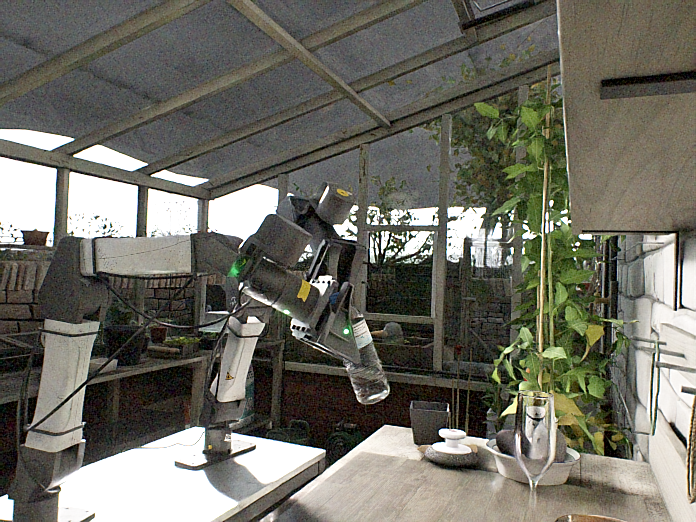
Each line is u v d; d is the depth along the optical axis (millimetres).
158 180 3586
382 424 3527
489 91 3377
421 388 3440
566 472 1105
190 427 2928
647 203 779
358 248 972
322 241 971
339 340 851
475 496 1028
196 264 825
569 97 340
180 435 1471
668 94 318
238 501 1070
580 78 308
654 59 280
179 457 1273
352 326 871
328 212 1019
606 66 290
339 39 2447
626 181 615
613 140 440
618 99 341
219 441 1292
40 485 853
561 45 266
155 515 1000
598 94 333
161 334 3361
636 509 1005
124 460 1273
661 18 237
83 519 957
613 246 2374
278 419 3717
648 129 406
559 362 1904
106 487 1118
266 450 1373
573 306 1647
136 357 2602
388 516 929
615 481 1150
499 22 2750
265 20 2115
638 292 1909
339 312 851
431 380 3410
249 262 823
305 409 3716
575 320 1673
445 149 3461
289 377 3767
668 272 1312
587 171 567
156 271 853
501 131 1622
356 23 2387
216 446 1291
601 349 3114
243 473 1215
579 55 277
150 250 852
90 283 899
